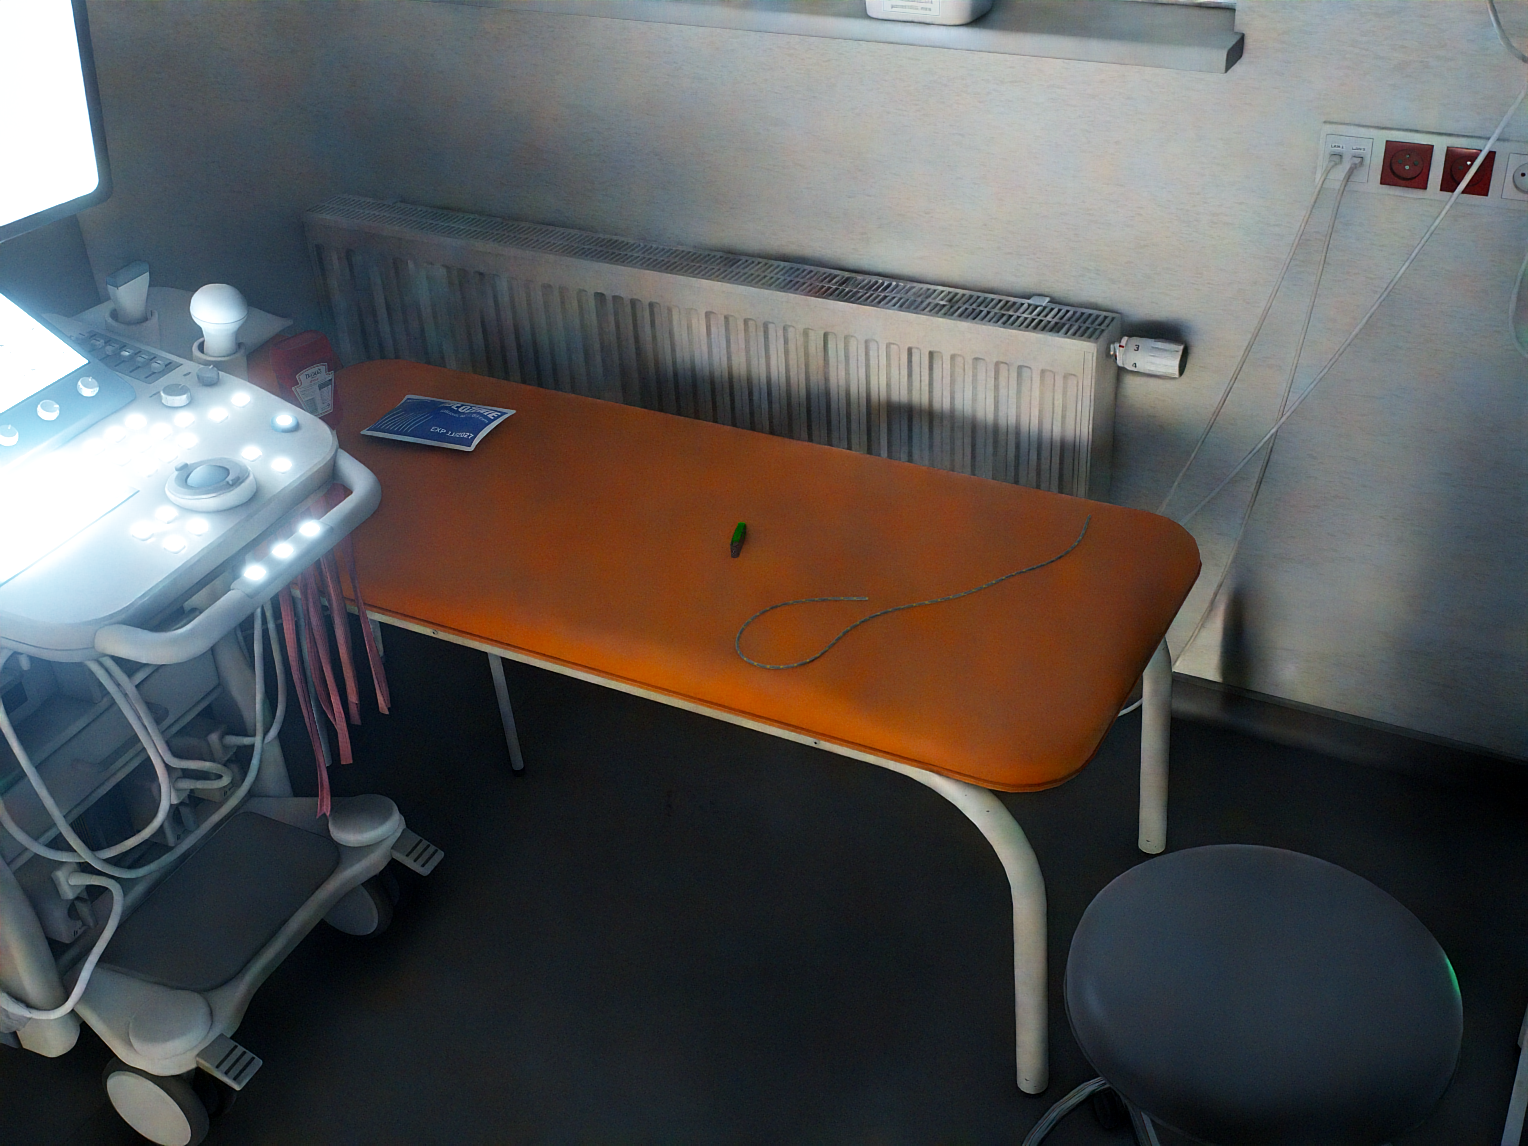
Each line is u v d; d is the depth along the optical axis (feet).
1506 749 8.004
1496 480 7.376
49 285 10.969
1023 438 7.930
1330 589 8.027
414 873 8.055
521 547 7.114
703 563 6.919
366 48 9.187
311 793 8.602
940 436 8.148
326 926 7.785
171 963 6.708
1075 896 7.684
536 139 8.944
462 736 8.932
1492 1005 7.016
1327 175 7.029
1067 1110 5.697
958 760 5.899
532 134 8.940
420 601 6.896
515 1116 6.808
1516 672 7.783
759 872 7.931
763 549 6.975
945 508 7.182
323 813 7.479
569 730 8.926
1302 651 8.269
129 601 5.417
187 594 5.645
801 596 6.667
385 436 7.884
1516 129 6.633
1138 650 6.337
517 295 8.993
